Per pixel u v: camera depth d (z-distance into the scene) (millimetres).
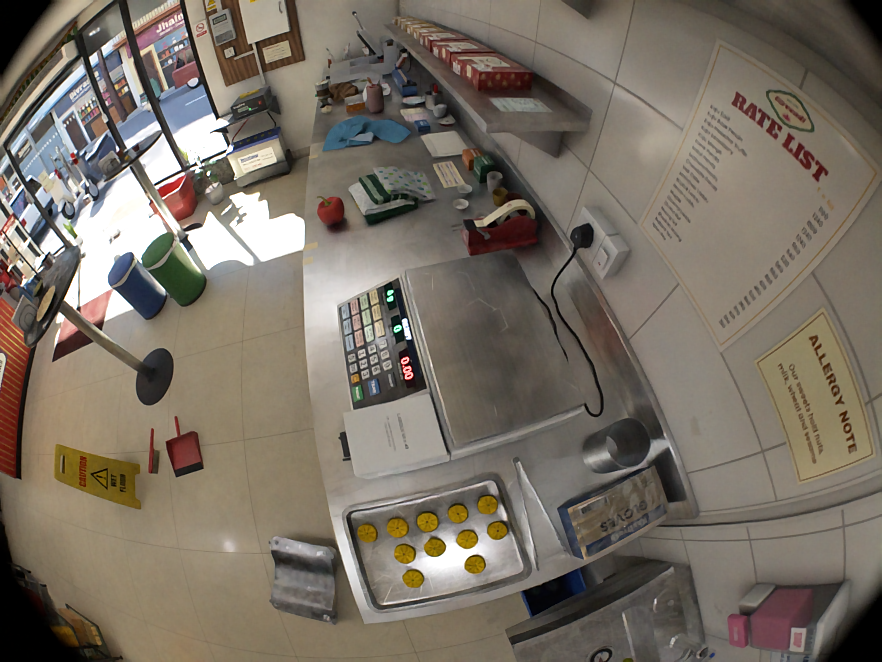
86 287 1920
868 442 106
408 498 516
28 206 2087
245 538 1108
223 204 2371
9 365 930
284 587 938
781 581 173
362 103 1337
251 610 894
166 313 1763
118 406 1364
